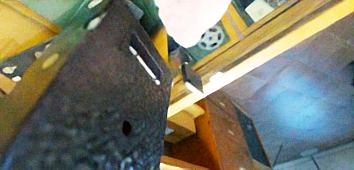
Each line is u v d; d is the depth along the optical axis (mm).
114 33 124
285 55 1463
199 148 1033
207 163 952
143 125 137
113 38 122
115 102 113
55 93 79
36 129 69
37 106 72
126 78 128
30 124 68
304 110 2205
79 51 94
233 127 1361
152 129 149
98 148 95
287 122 2414
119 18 132
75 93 88
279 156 3553
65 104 82
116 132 109
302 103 2071
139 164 125
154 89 164
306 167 3627
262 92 1826
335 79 1778
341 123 2626
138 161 124
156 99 164
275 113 2189
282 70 1598
